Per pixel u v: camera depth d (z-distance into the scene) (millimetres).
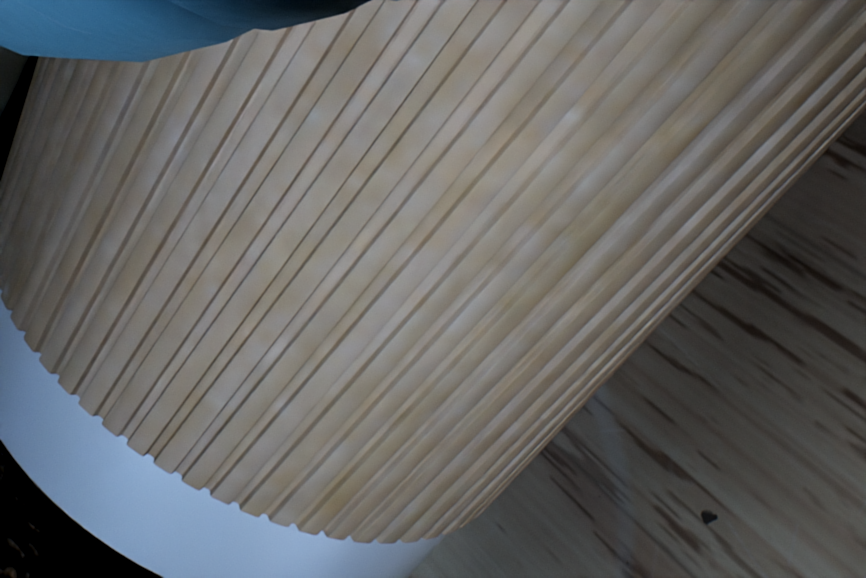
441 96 167
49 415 206
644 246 180
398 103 168
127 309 194
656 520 214
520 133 167
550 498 230
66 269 199
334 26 168
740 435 209
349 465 194
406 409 189
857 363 199
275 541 202
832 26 164
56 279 201
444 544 243
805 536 196
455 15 163
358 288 179
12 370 212
